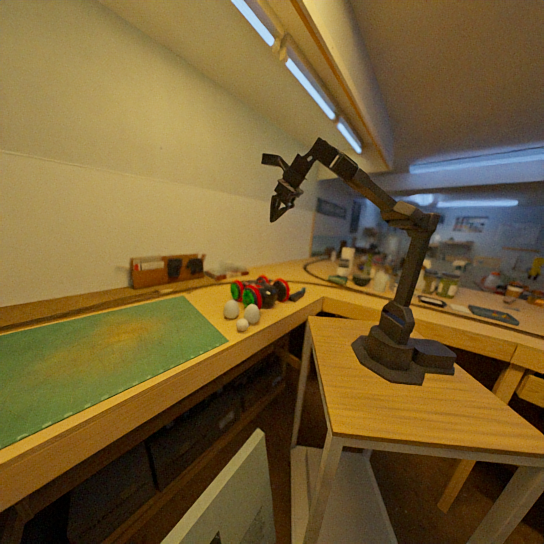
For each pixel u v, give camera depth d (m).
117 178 0.757
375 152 1.565
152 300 0.743
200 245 1.124
